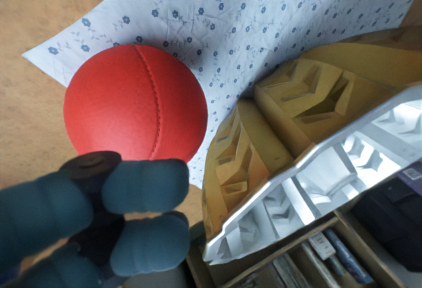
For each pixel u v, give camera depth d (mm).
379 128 294
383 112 118
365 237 1444
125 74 100
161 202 52
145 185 51
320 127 127
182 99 106
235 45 169
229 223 146
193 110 111
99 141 101
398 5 221
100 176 51
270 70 205
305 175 227
